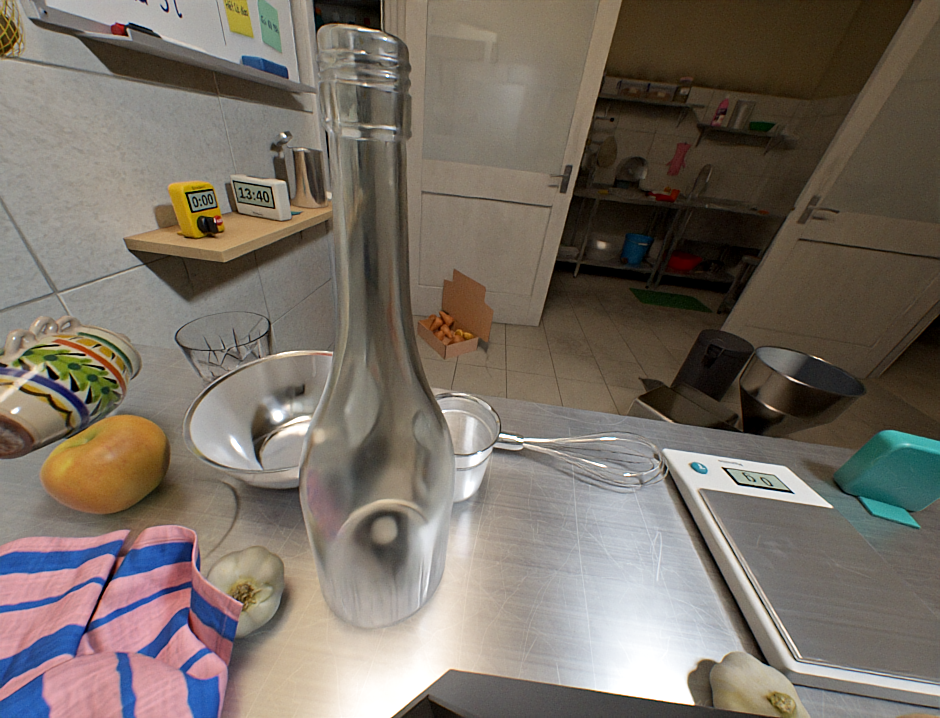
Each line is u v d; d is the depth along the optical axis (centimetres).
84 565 22.3
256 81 72.5
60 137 42.7
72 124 43.7
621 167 333.3
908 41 156.4
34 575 21.3
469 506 30.3
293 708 18.7
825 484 37.1
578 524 29.9
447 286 227.3
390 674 20.3
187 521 26.6
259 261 83.6
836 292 215.3
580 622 23.6
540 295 239.9
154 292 57.9
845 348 230.0
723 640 23.6
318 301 117.2
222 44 62.9
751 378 127.9
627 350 238.1
